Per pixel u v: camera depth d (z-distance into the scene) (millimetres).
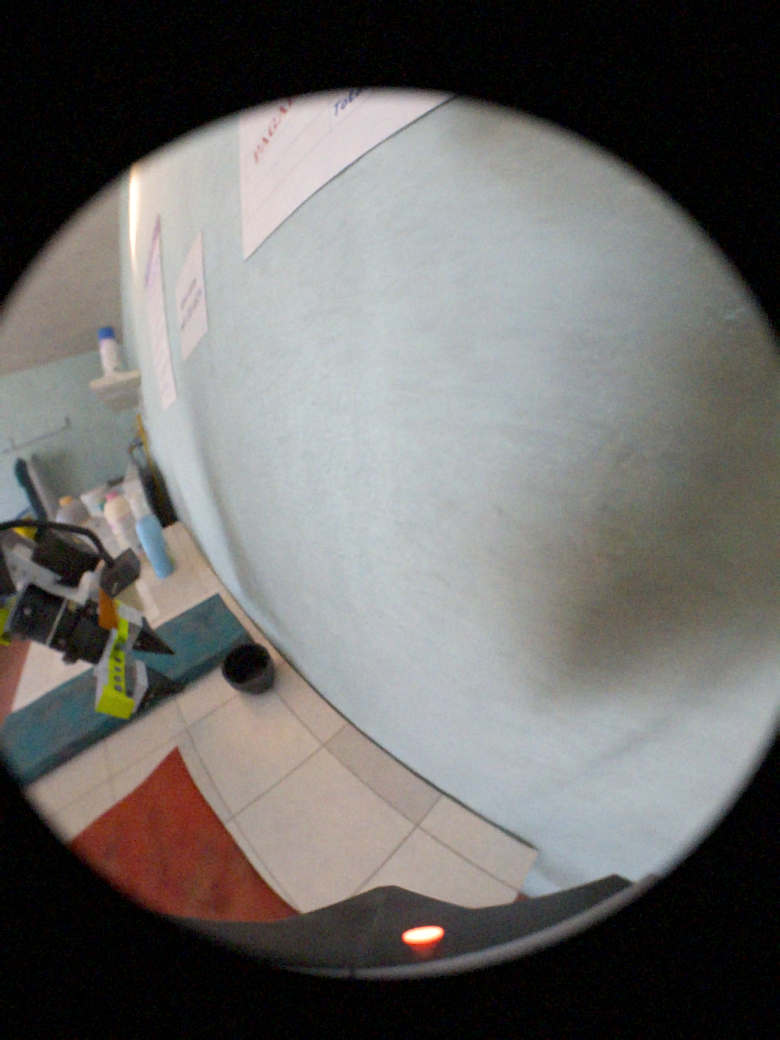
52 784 141
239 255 95
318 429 111
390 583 121
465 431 70
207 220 99
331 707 332
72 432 1790
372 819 200
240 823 183
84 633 162
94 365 1733
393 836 183
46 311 734
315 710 326
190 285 148
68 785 151
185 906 92
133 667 193
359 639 170
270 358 114
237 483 214
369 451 97
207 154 68
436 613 108
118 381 633
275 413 130
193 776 221
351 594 150
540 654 80
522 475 64
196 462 317
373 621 147
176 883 109
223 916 94
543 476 60
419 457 84
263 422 142
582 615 65
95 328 1278
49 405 1495
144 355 498
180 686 237
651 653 51
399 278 58
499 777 133
